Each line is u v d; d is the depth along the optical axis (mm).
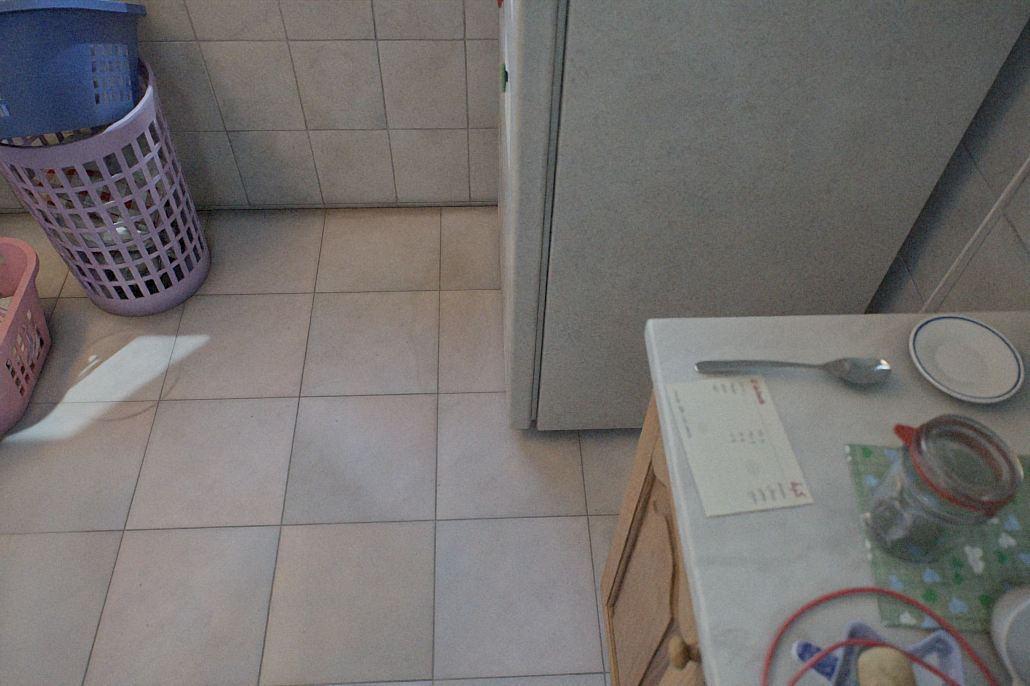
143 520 1679
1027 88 1127
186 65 1889
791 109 1138
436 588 1605
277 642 1534
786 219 1308
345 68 1915
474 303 2058
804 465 788
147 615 1560
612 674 1358
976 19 1040
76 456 1767
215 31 1826
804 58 1074
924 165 1230
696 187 1245
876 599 708
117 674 1493
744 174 1228
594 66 1069
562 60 1085
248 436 1807
